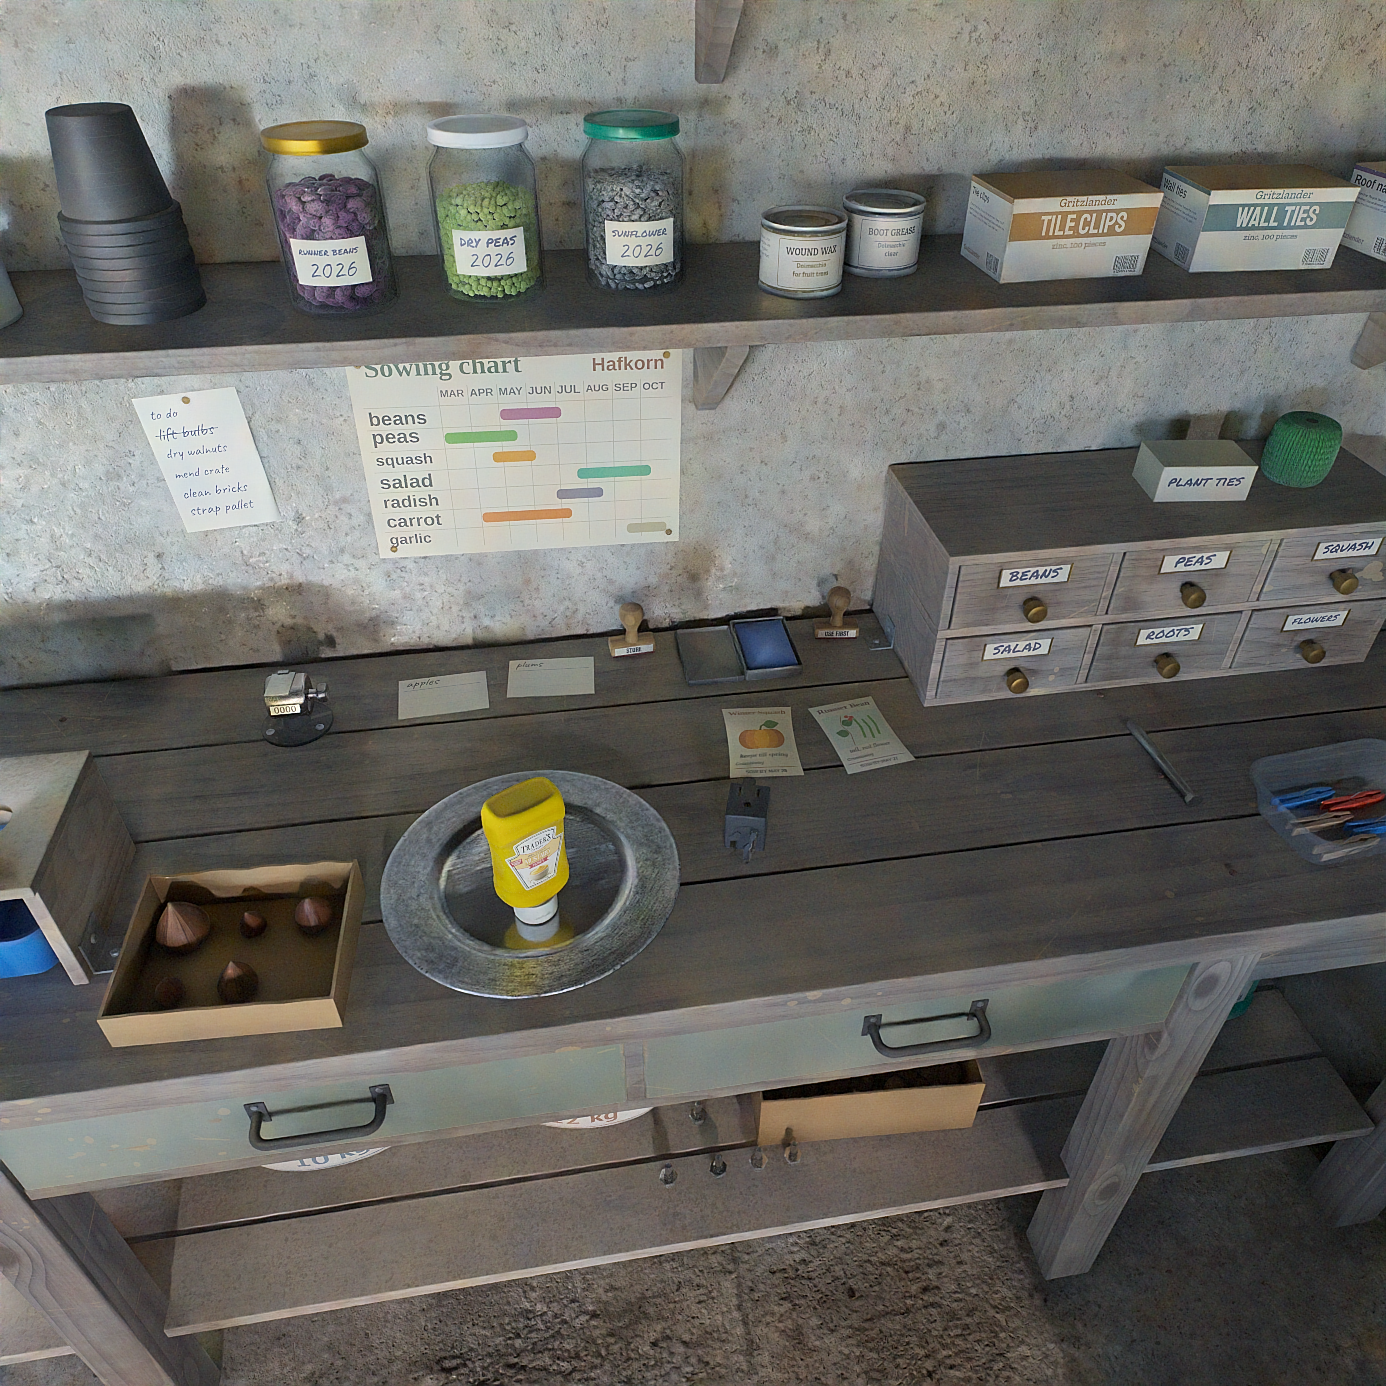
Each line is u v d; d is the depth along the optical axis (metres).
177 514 1.176
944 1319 1.474
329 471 1.174
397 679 1.283
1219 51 1.056
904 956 0.964
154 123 0.946
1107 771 1.163
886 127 1.049
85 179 0.820
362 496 1.199
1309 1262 1.538
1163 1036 1.138
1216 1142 1.439
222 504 1.176
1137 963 0.990
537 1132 1.443
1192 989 1.084
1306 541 1.183
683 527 1.293
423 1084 0.970
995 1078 1.512
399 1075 0.955
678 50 0.978
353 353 0.863
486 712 1.235
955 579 1.138
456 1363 1.426
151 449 1.126
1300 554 1.194
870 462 1.280
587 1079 1.009
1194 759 1.180
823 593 1.390
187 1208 1.358
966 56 1.021
